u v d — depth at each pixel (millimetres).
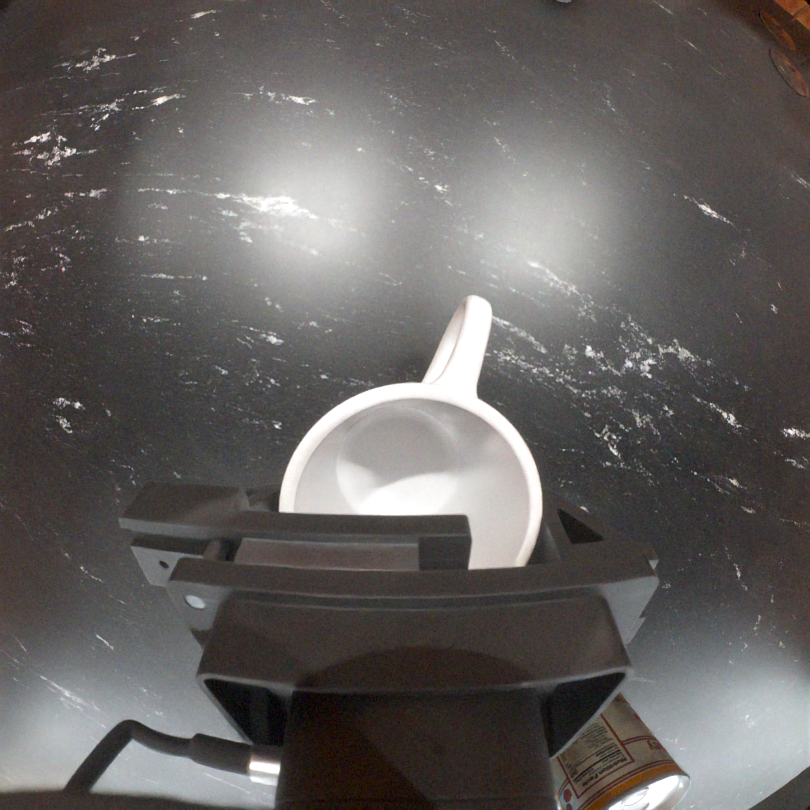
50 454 209
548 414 224
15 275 200
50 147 195
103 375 209
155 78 197
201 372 212
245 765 69
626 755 154
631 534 232
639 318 224
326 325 215
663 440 230
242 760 70
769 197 227
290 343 214
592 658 63
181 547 97
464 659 66
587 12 210
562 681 61
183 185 205
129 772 224
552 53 211
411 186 213
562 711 88
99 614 216
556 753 85
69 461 210
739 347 230
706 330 228
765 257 229
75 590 214
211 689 66
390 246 214
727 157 223
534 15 209
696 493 234
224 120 204
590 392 225
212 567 80
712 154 222
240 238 209
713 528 237
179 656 221
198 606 79
